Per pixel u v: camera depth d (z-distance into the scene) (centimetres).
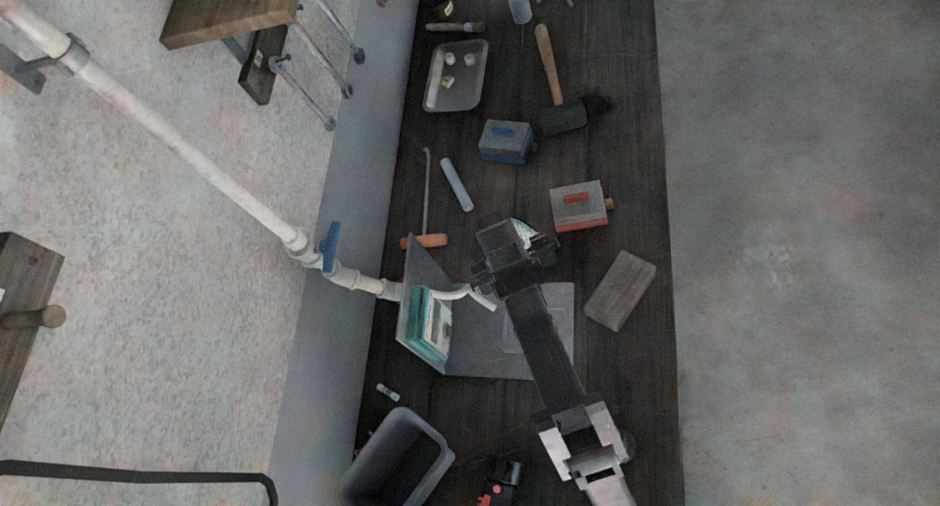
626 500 77.4
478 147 140.9
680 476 97.1
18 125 58.9
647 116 126.4
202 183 83.7
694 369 182.0
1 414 54.3
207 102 85.2
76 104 65.2
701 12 232.6
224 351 86.6
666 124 219.2
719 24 227.2
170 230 77.6
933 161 178.6
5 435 56.5
